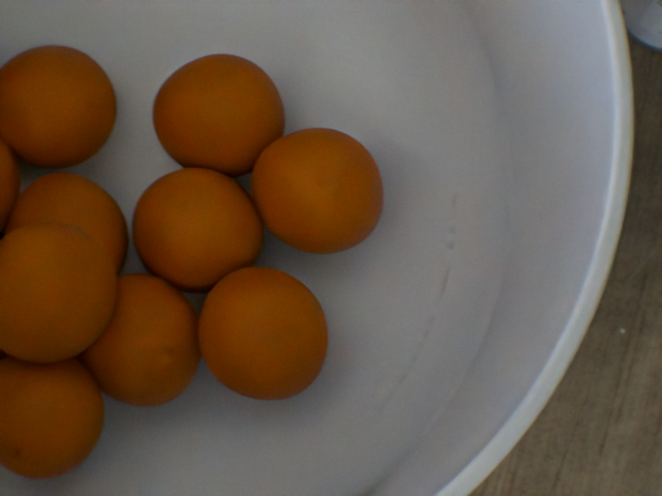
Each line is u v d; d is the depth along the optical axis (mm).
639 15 642
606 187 439
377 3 627
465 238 611
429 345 606
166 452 612
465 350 588
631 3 641
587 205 460
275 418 616
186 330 584
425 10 615
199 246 585
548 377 426
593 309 430
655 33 648
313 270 633
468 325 594
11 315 540
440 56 617
